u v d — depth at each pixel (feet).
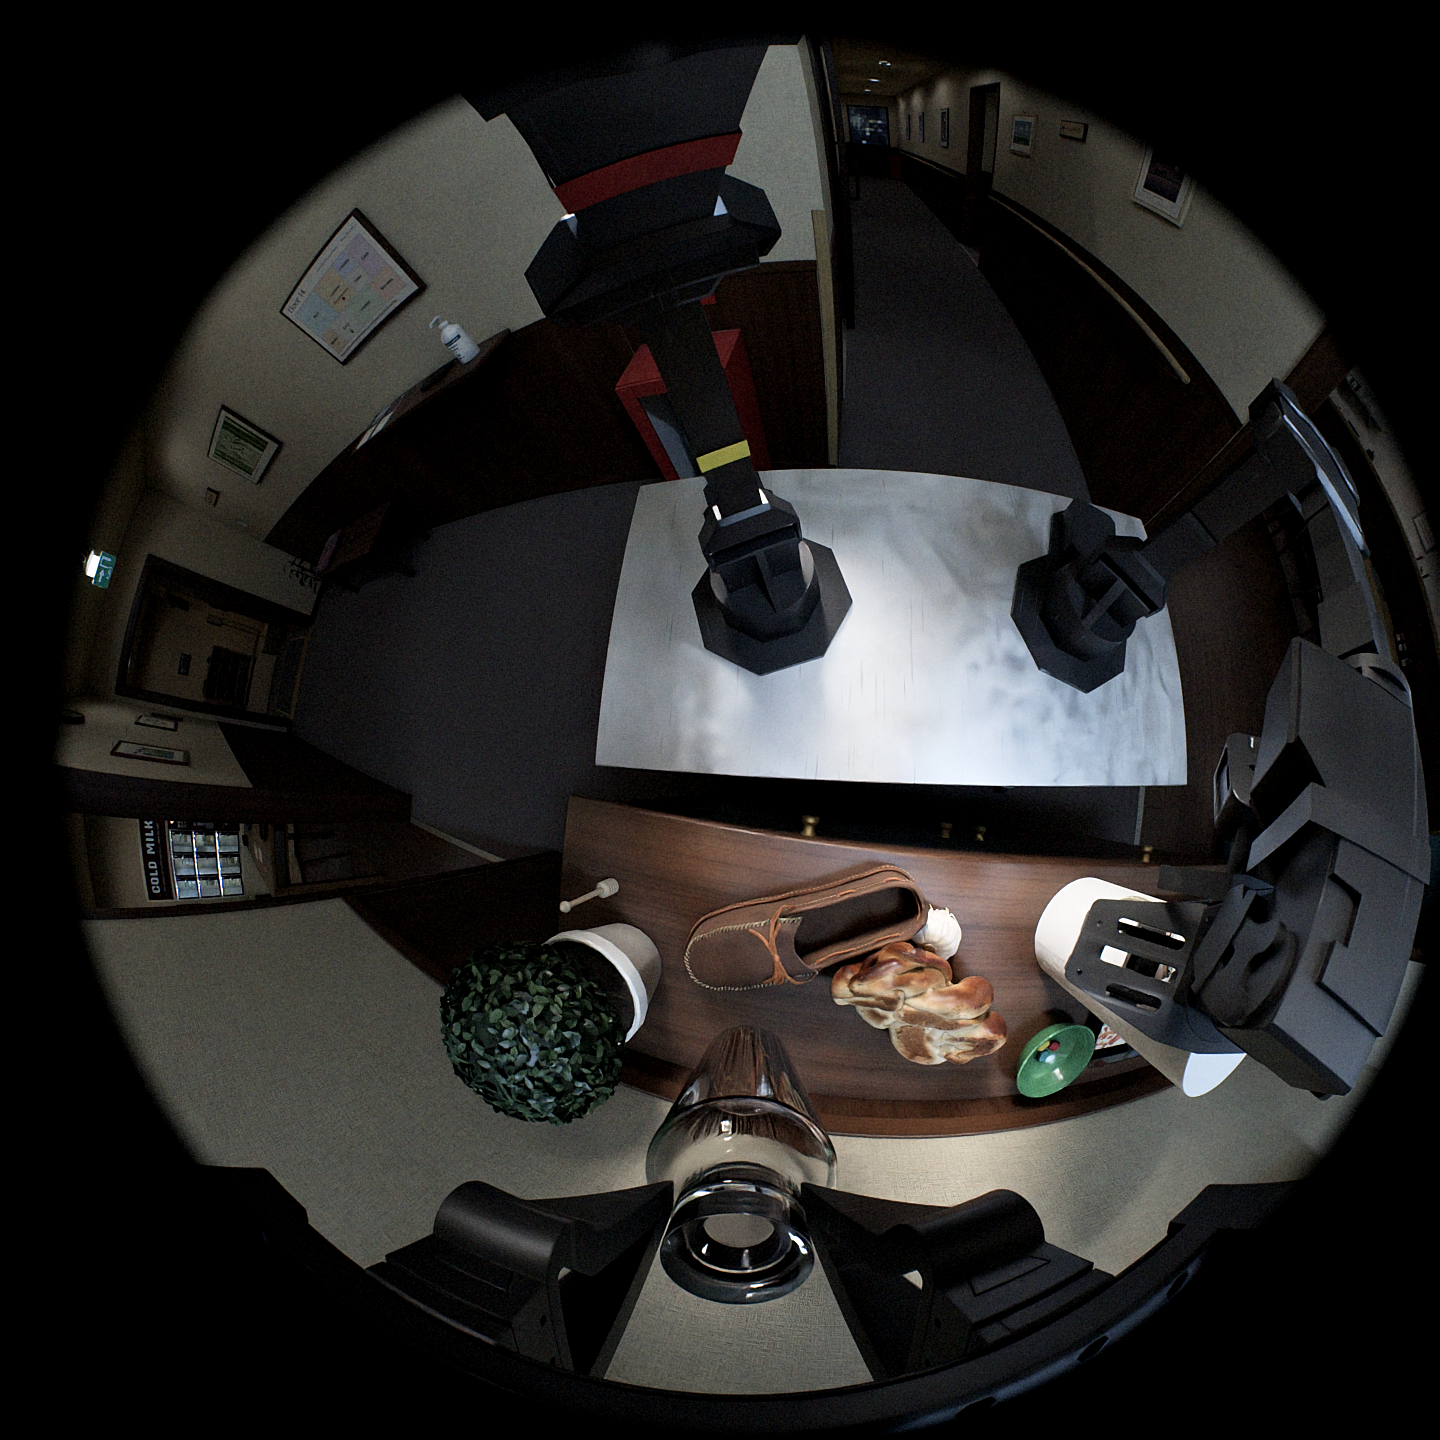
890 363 4.613
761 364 2.880
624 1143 0.865
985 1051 0.960
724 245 0.239
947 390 4.390
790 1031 1.333
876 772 1.537
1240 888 0.195
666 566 1.803
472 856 4.738
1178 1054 0.354
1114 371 2.337
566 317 0.323
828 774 1.568
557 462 4.487
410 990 1.225
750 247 0.281
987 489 1.584
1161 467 2.226
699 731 1.676
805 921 1.339
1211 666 3.248
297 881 3.973
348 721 5.817
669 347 0.549
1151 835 3.279
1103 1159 0.523
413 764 5.172
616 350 2.670
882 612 1.606
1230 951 0.173
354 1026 0.790
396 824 5.145
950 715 1.511
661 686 1.729
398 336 1.596
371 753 5.489
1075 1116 0.823
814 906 1.199
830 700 1.600
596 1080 0.715
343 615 6.467
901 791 3.933
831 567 1.635
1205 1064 0.291
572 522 5.093
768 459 4.275
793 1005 1.347
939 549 1.594
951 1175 0.730
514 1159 0.626
